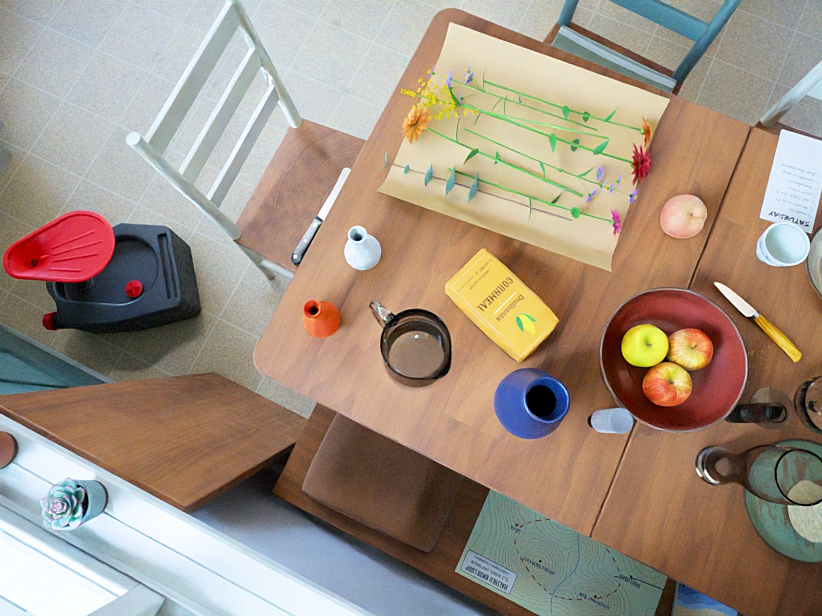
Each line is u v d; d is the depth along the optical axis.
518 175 1.117
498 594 1.235
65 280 1.461
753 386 1.023
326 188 1.444
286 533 1.134
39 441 0.834
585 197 1.104
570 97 1.147
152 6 2.094
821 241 1.067
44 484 0.819
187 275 1.779
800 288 1.059
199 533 0.800
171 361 1.813
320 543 1.179
